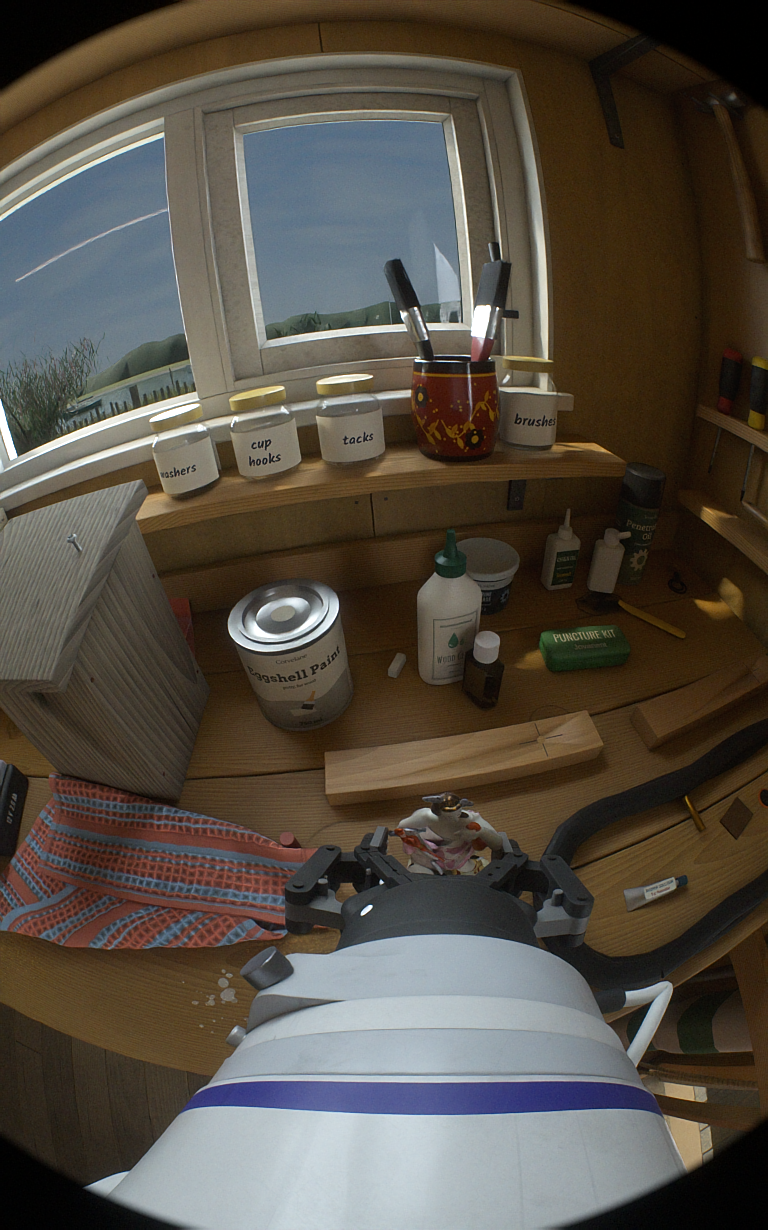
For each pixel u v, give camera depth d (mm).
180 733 388
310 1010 55
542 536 589
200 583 570
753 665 375
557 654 440
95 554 258
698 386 467
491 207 355
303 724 417
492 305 338
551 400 402
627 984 176
